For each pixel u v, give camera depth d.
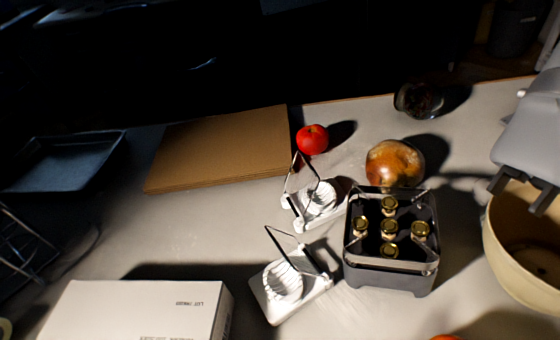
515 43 2.126
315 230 0.509
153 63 1.408
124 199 0.648
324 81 1.461
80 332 0.395
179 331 0.372
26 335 0.475
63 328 0.403
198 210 0.588
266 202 0.571
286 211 0.548
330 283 0.426
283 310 0.415
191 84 1.700
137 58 1.378
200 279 0.486
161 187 0.616
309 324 0.410
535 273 0.386
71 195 0.685
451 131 0.608
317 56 1.373
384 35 2.063
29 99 2.600
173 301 0.401
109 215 0.624
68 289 0.444
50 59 2.623
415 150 0.517
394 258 0.371
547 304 0.311
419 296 0.403
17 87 1.773
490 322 0.372
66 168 0.766
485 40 2.389
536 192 0.393
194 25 2.634
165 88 1.526
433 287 0.412
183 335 0.368
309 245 0.472
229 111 2.211
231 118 0.736
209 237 0.539
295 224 0.503
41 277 0.547
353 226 0.411
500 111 0.621
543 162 0.231
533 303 0.329
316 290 0.425
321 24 1.280
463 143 0.580
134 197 0.647
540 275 0.383
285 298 0.412
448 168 0.546
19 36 2.379
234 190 0.607
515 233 0.419
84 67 2.351
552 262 0.391
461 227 0.464
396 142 0.527
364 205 0.458
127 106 2.585
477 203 0.487
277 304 0.420
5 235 0.640
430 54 2.134
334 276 0.449
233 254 0.507
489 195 0.493
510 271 0.326
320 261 0.469
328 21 1.275
